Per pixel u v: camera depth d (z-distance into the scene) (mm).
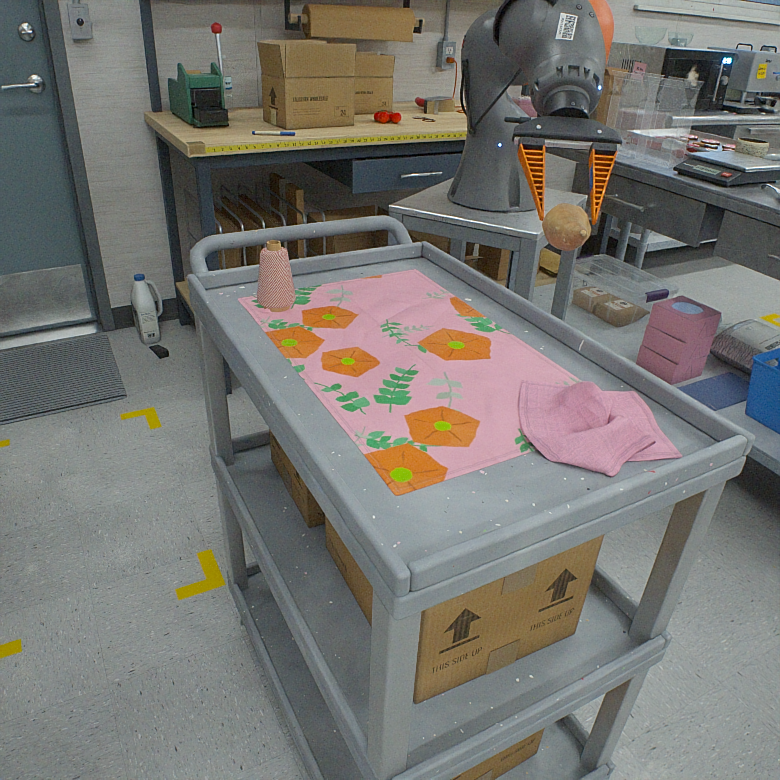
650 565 1723
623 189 1947
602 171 831
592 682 819
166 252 2774
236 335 867
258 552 1015
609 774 1066
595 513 611
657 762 1253
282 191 2498
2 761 1197
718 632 1534
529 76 888
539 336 963
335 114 2207
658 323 2045
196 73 2265
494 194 1535
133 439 2128
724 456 688
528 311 996
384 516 613
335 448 703
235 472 1202
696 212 1741
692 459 662
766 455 1745
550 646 895
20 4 2193
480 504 633
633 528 1848
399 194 3181
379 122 2355
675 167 1805
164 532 1764
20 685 1341
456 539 590
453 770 745
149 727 1280
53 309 2757
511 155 1508
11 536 1720
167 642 1459
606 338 2327
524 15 856
